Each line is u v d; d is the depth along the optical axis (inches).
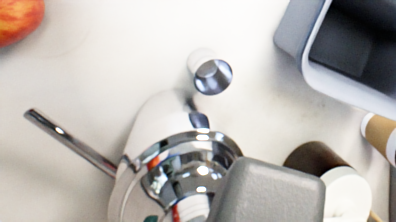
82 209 12.21
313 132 17.71
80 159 12.09
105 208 12.61
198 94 14.28
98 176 12.43
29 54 11.15
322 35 17.50
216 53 14.61
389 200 21.26
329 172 14.73
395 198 20.56
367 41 19.25
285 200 2.65
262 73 15.88
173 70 13.67
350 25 18.49
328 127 18.24
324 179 14.41
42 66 11.35
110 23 12.37
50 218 11.70
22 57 11.05
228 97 15.02
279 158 16.65
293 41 13.29
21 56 11.04
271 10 15.96
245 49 15.34
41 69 11.34
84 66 12.00
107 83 12.42
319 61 17.38
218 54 14.66
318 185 2.85
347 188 14.48
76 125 11.97
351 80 14.45
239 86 15.28
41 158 11.47
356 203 14.83
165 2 13.36
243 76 15.36
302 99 17.21
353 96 12.42
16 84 11.01
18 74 11.02
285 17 15.74
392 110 13.64
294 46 12.97
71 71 11.80
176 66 13.73
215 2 14.46
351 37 18.58
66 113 11.79
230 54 14.96
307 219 2.62
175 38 13.65
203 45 14.28
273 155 16.46
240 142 15.46
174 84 13.72
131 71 12.84
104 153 12.49
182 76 13.88
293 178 2.80
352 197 14.67
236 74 15.17
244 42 15.30
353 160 19.38
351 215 13.74
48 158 11.58
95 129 12.29
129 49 12.76
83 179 12.18
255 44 15.60
